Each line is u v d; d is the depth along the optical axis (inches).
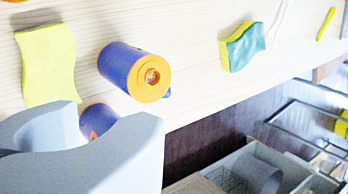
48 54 12.40
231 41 19.34
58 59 12.75
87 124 14.45
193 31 18.21
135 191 5.06
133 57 12.50
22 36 11.48
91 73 15.09
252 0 20.55
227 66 20.21
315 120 123.97
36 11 12.39
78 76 14.71
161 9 16.31
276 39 23.71
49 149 6.49
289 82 97.66
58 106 6.82
